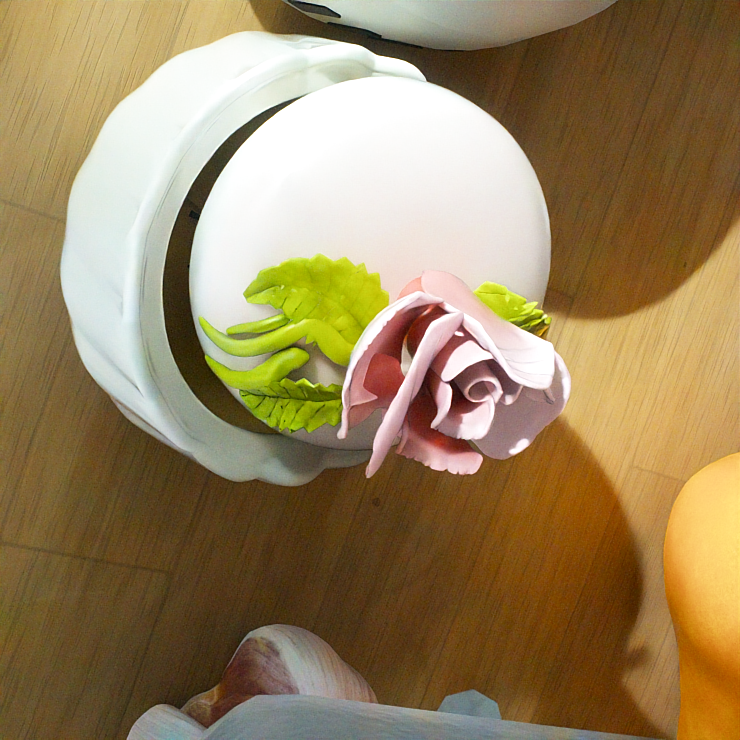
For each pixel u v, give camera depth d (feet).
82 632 1.036
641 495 1.353
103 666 1.054
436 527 1.210
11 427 0.962
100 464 1.009
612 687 1.404
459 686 1.277
